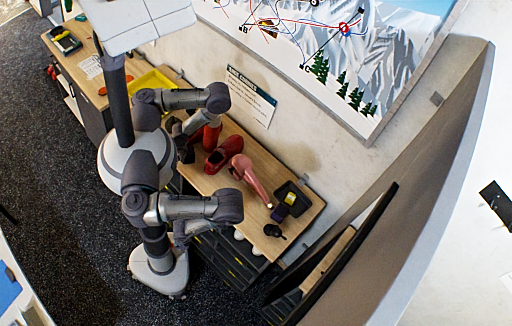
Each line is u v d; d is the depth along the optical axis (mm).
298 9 984
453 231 1040
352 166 1274
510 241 835
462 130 357
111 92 680
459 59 698
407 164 671
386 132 1053
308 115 1288
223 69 1492
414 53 789
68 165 2448
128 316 1972
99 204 2341
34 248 2042
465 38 646
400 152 1054
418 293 1392
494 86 652
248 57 1324
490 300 1025
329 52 1013
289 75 1210
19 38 3163
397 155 1072
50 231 2142
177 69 1778
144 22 487
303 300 429
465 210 951
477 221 927
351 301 286
